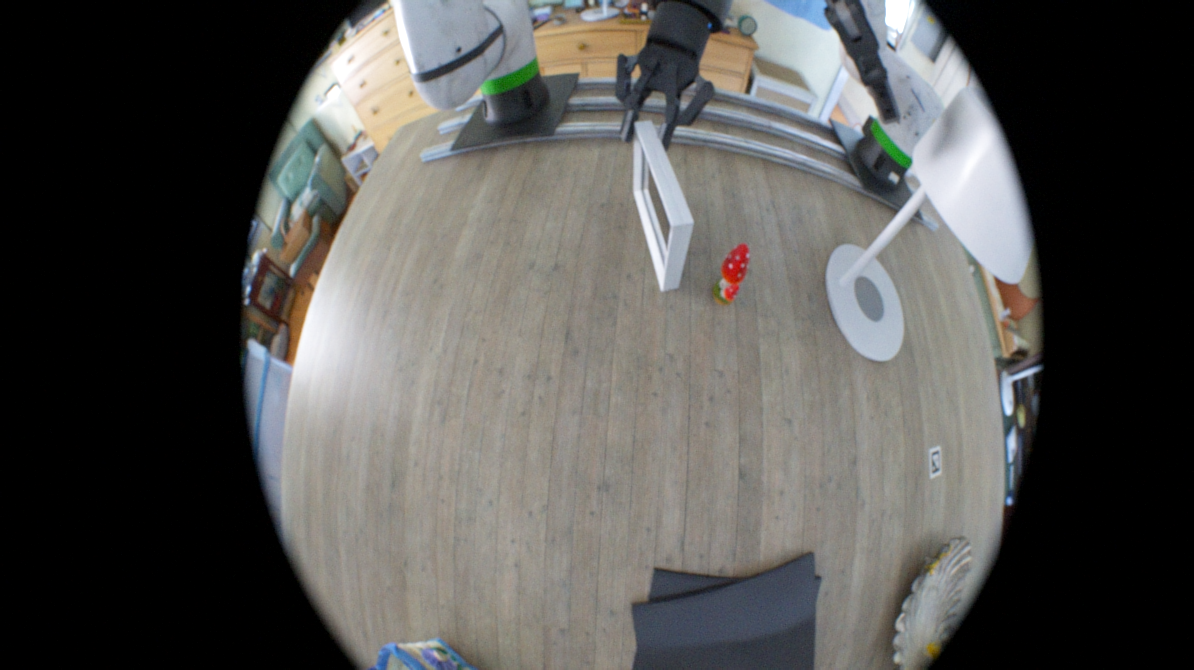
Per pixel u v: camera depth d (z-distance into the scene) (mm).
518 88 414
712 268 388
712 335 357
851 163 481
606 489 295
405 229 408
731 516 288
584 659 224
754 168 466
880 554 257
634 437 315
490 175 445
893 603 224
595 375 336
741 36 887
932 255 447
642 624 230
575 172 443
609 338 351
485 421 312
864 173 468
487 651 213
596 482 298
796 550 271
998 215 94
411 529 255
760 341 356
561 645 229
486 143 446
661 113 511
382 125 1072
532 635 230
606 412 323
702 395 332
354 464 270
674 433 318
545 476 296
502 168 450
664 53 261
